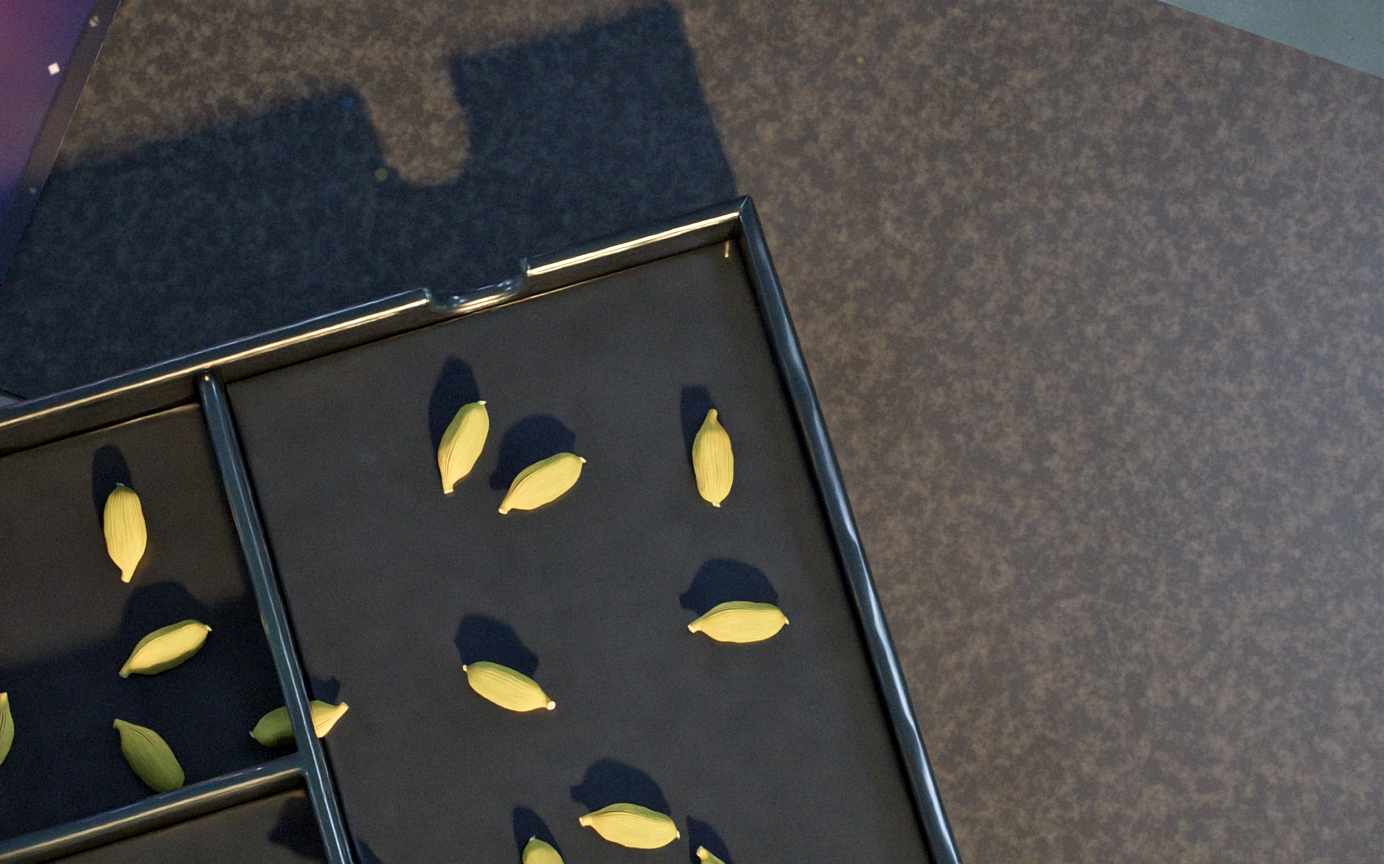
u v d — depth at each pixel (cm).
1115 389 69.9
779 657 67.7
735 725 67.5
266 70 71.0
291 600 67.8
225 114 70.8
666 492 68.3
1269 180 70.7
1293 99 71.0
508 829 67.1
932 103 71.0
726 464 67.9
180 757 67.9
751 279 68.7
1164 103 71.0
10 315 70.0
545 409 68.6
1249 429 69.7
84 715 68.0
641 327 68.9
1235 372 70.0
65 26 71.0
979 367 69.9
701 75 71.0
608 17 71.3
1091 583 69.2
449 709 67.5
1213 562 69.2
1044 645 68.9
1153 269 70.3
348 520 68.1
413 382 68.6
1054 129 70.9
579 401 68.6
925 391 69.9
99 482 68.9
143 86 70.9
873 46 71.2
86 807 67.7
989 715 68.7
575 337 68.8
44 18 71.1
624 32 71.2
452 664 67.6
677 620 67.8
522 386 68.6
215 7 71.2
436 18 71.2
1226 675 68.8
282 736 66.8
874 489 69.5
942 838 65.5
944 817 65.5
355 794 67.1
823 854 67.0
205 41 71.1
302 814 67.7
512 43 71.1
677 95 71.0
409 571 67.9
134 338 70.0
